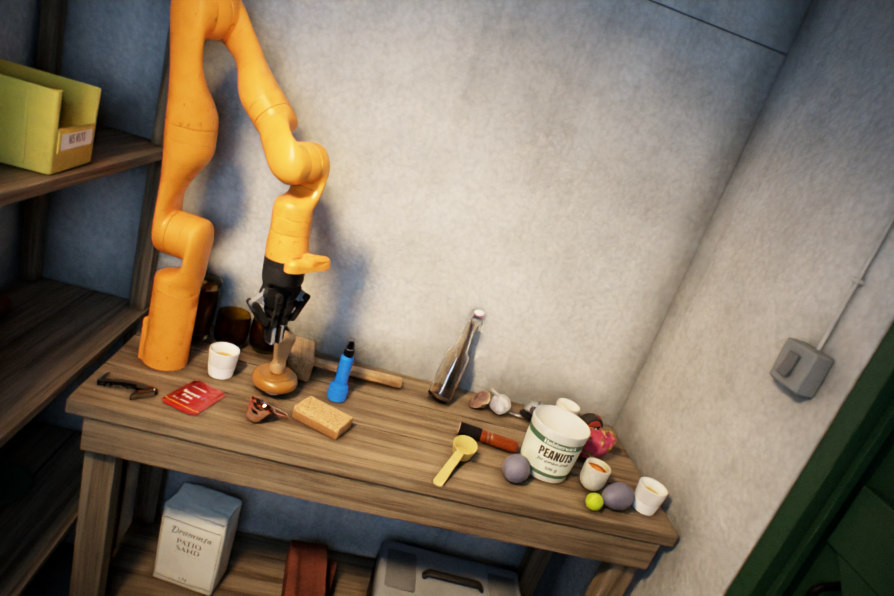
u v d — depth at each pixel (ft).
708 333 4.345
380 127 4.315
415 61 4.169
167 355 3.873
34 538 3.906
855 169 3.383
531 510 3.814
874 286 3.054
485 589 4.873
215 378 4.022
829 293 3.334
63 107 3.040
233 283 4.665
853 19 3.710
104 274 4.575
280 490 3.660
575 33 4.165
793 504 3.203
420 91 4.243
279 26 4.034
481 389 5.139
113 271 4.571
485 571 5.073
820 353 3.199
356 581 5.268
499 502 3.774
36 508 4.133
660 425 4.630
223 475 3.597
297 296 3.530
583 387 5.196
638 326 5.017
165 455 3.523
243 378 4.136
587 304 4.915
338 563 5.400
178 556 4.536
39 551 3.829
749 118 4.450
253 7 3.982
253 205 4.458
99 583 3.943
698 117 4.425
